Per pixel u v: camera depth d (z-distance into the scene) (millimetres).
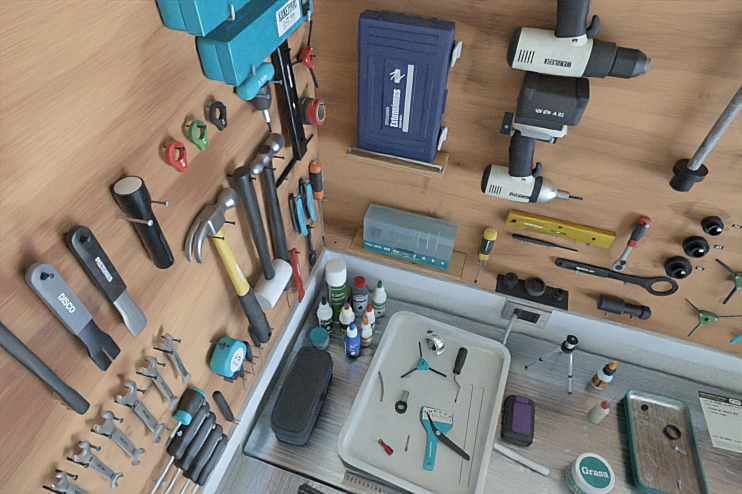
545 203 1017
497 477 1104
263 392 1130
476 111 918
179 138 606
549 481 1098
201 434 825
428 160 972
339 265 1240
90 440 582
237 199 732
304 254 1216
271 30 663
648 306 1129
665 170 877
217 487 1009
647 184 908
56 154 438
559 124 810
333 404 1223
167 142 585
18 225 418
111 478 612
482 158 989
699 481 1083
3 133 386
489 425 1155
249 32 610
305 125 1009
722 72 737
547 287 1187
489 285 1262
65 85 429
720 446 1157
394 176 1103
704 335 1136
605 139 872
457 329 1340
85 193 481
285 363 1303
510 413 1166
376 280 1441
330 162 1137
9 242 414
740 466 1127
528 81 794
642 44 744
